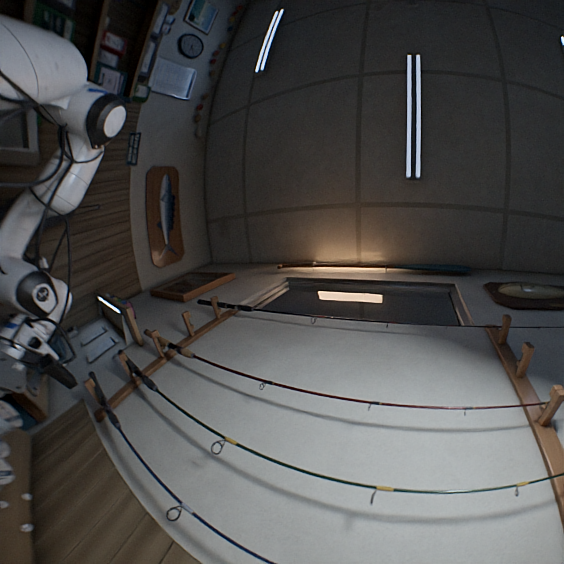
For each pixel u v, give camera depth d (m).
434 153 1.459
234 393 0.435
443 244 1.703
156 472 0.132
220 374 0.489
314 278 1.429
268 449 0.313
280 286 1.326
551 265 1.651
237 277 1.440
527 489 0.232
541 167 1.378
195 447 0.249
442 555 0.143
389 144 1.465
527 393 0.452
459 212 1.601
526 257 1.658
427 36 1.029
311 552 0.134
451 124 1.358
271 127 1.448
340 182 1.603
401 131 1.418
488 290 1.172
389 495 0.258
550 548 0.098
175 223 1.378
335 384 0.522
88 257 0.428
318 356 0.631
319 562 0.119
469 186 1.520
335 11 0.882
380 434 0.385
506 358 0.596
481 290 1.224
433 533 0.186
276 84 1.274
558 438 0.309
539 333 0.749
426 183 1.549
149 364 0.403
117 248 0.736
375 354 0.656
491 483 0.263
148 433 0.203
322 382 0.525
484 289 1.241
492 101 1.235
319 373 0.558
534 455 0.299
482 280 1.414
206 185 1.675
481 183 1.500
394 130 1.419
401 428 0.401
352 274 1.508
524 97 1.168
